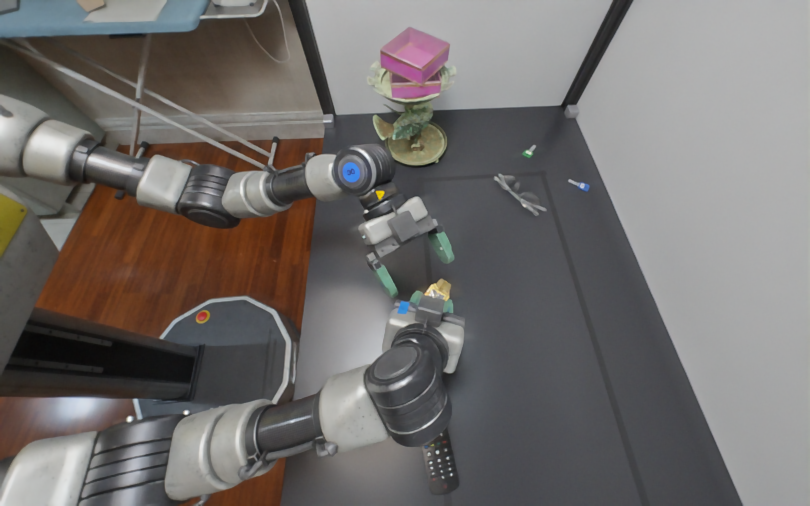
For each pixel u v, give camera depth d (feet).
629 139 2.307
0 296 1.359
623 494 1.645
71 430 3.968
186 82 5.259
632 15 2.224
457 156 2.781
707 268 1.753
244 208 1.697
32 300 1.515
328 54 2.537
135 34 3.403
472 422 1.808
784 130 1.373
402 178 2.669
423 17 2.326
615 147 2.462
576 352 1.984
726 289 1.654
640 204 2.229
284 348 3.598
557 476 1.684
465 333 2.048
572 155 2.773
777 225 1.415
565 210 2.497
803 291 1.332
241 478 0.991
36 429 3.977
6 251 1.381
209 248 5.191
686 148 1.849
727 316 1.655
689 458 1.716
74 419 4.026
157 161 1.676
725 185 1.635
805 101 1.298
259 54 4.895
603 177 2.626
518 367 1.946
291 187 1.591
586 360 1.961
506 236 2.390
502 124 2.968
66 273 5.002
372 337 2.042
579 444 1.752
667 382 1.897
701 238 1.781
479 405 1.849
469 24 2.384
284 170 1.634
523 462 1.715
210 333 3.688
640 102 2.186
